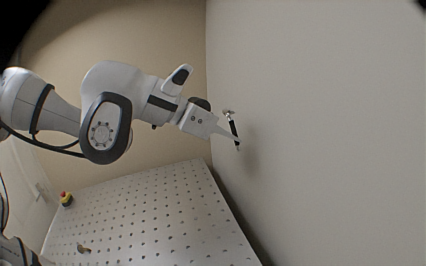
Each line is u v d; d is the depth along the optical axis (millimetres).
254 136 394
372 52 71
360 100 119
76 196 502
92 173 606
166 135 740
